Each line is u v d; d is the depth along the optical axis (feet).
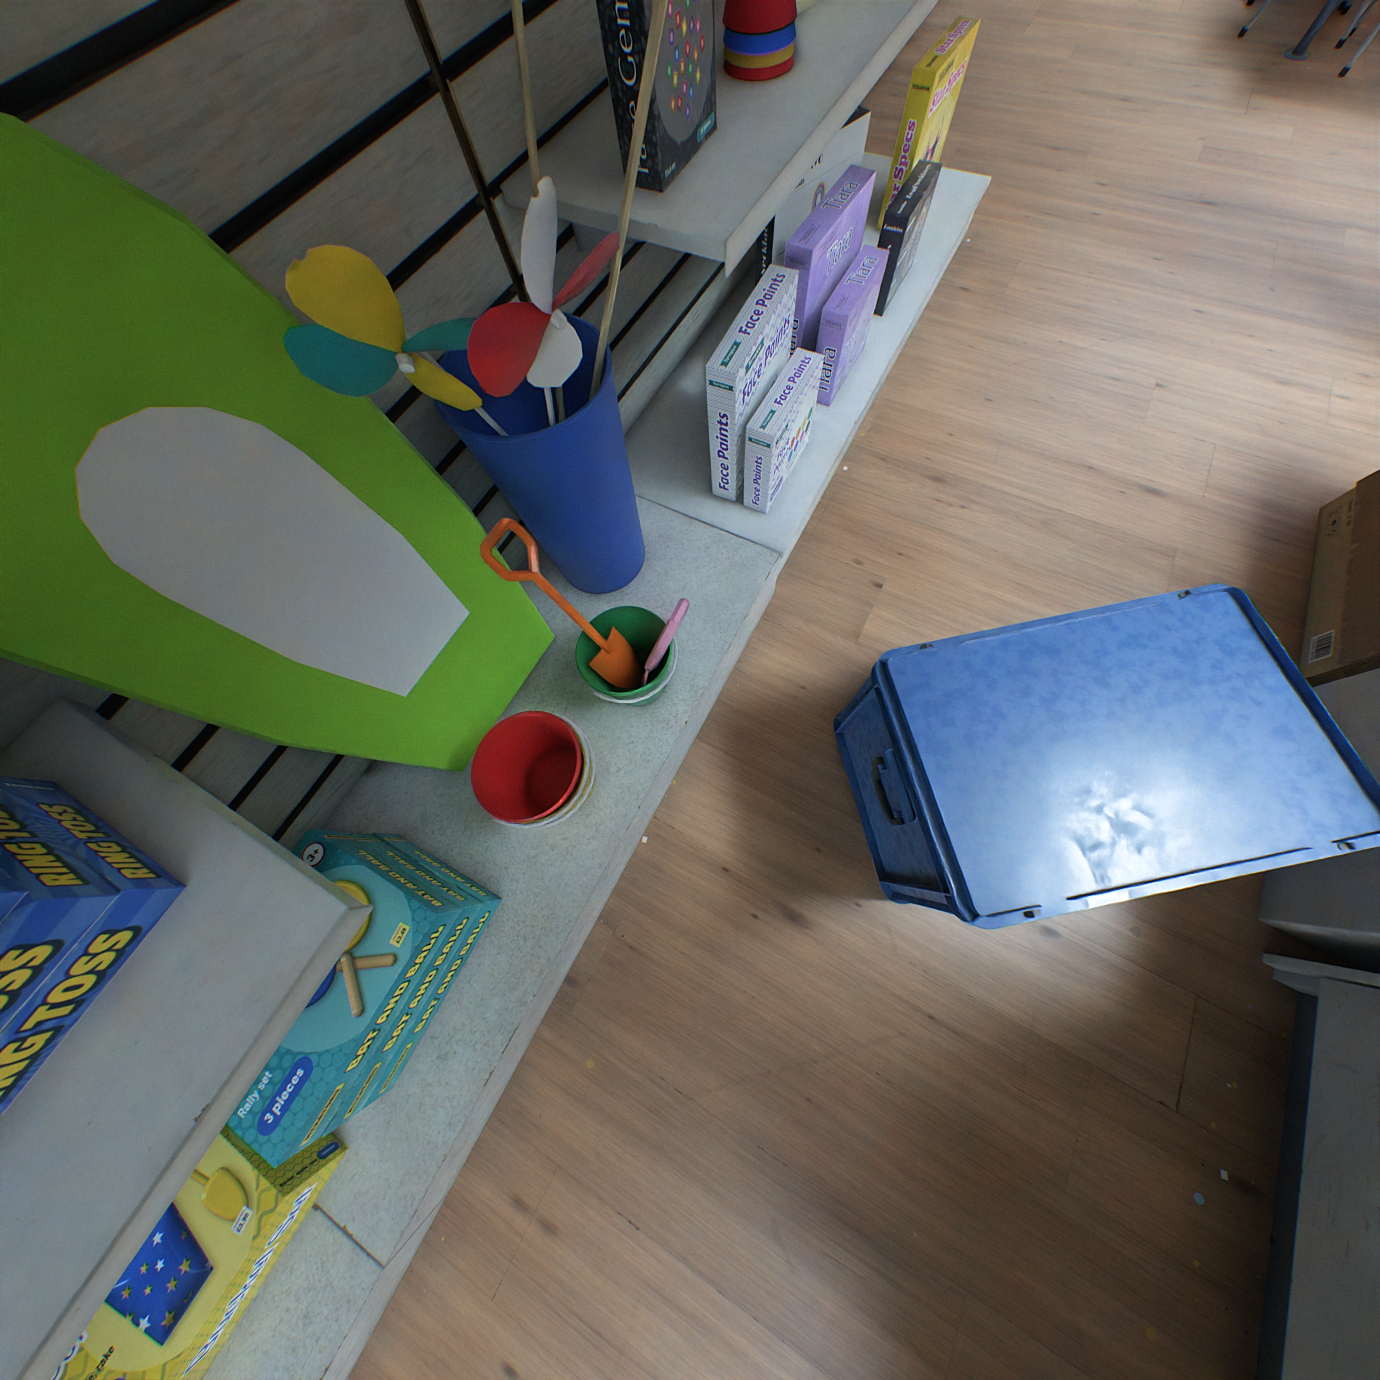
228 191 1.374
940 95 3.729
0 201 0.940
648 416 3.730
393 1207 2.070
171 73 1.207
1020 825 1.953
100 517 1.201
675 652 2.511
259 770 2.240
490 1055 2.245
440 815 2.655
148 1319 1.740
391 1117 2.183
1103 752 2.037
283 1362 1.918
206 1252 1.797
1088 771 2.013
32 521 1.115
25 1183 1.067
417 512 1.908
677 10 1.640
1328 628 3.096
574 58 2.092
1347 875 2.389
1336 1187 1.992
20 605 1.145
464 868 2.548
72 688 1.526
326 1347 1.927
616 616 2.599
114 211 1.055
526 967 2.366
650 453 3.595
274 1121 1.708
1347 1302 1.833
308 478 1.549
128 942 1.200
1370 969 2.532
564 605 2.308
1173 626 2.218
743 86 2.213
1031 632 2.247
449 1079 2.221
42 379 1.056
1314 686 3.103
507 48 1.847
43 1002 1.091
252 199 1.422
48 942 1.045
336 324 1.126
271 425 1.421
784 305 2.763
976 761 2.053
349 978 1.856
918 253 4.242
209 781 2.022
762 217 1.954
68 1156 1.080
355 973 1.861
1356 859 2.384
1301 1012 2.500
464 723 2.572
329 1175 2.100
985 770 2.038
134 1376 1.689
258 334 1.324
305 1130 1.732
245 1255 1.788
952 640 2.255
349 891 1.970
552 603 3.097
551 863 2.532
